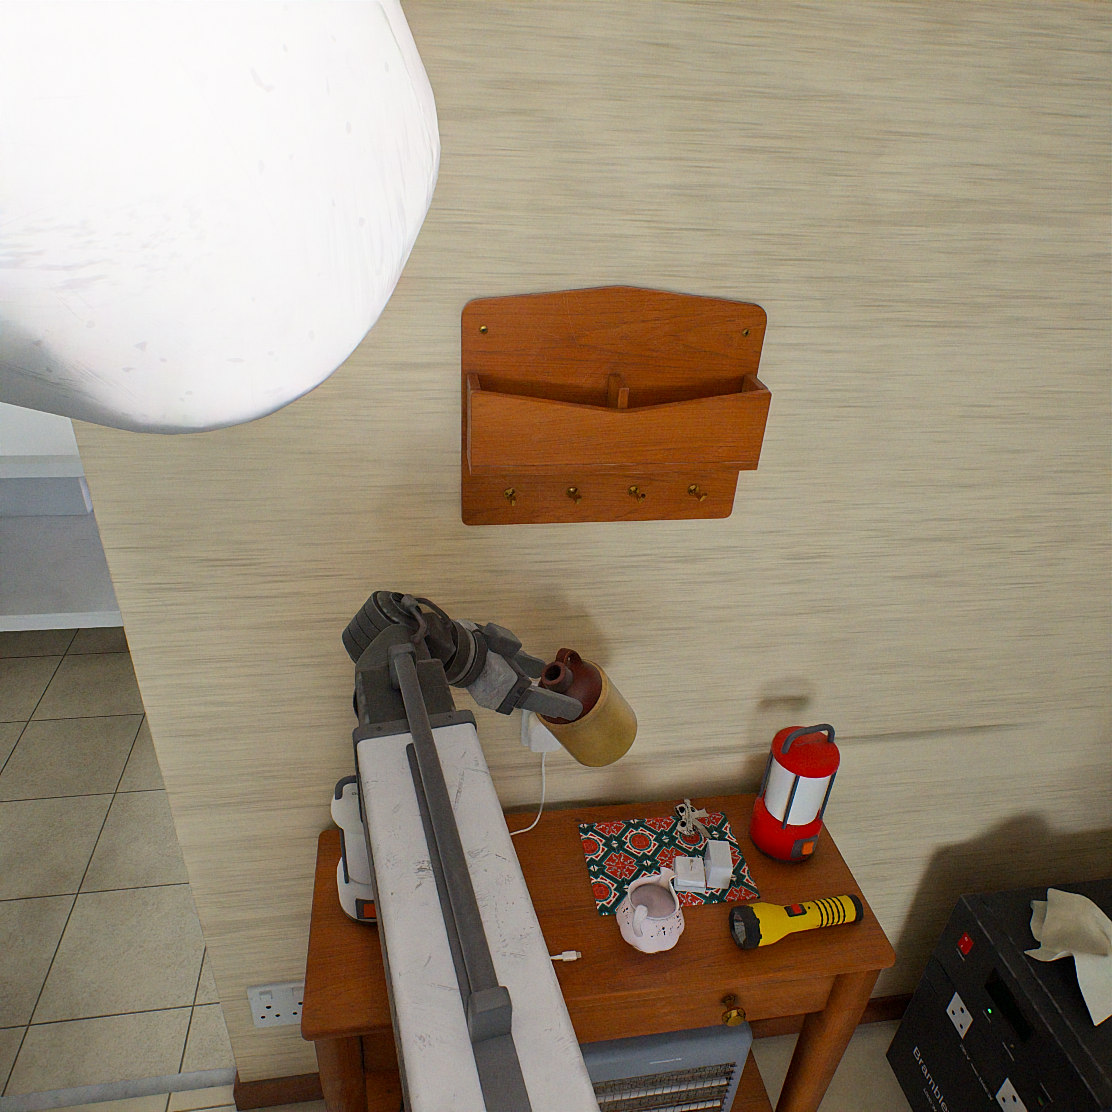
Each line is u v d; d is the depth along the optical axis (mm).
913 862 1622
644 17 821
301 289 93
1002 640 1347
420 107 104
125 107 69
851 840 1554
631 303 953
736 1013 1152
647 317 964
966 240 991
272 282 89
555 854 1278
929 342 1053
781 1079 1774
